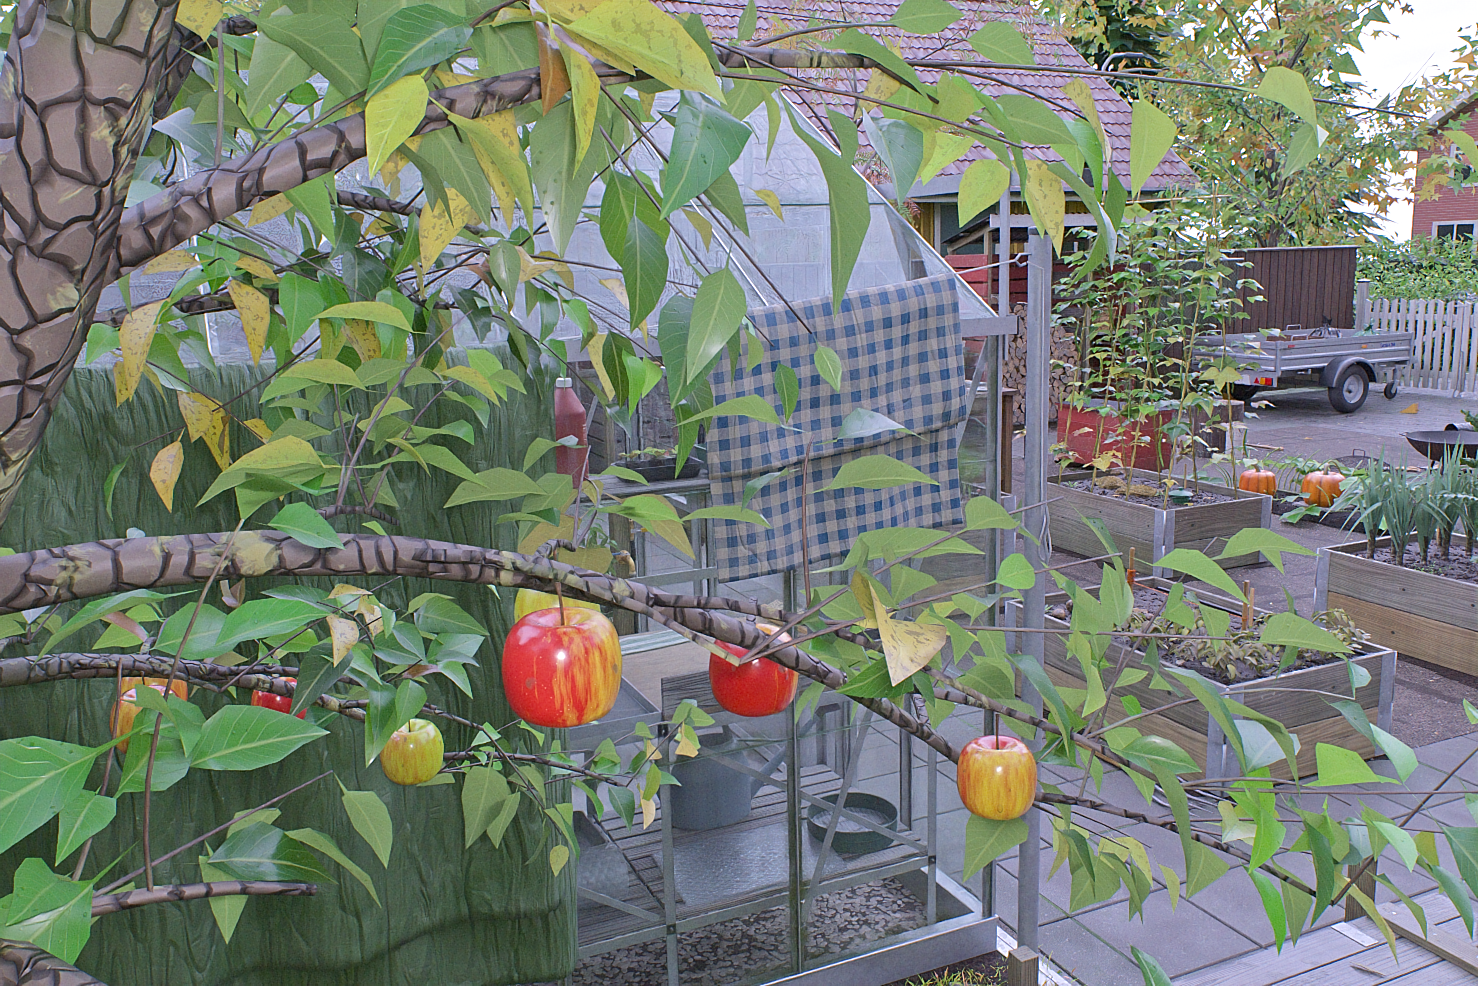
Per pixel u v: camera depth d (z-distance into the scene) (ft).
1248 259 46.966
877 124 1.902
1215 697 2.215
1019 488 31.159
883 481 2.524
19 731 6.120
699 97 1.891
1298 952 8.573
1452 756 14.283
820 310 7.660
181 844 6.560
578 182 2.150
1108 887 3.731
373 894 2.377
